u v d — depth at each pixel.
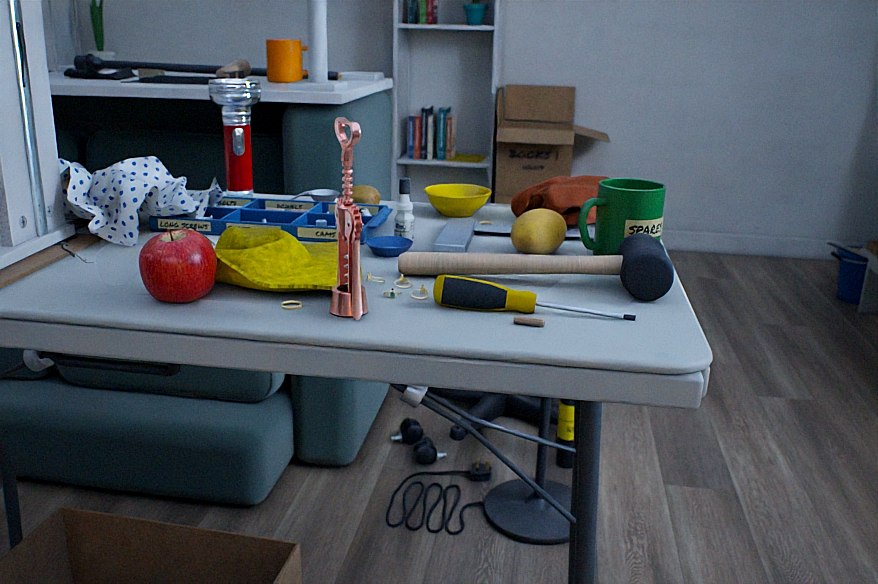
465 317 0.792
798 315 3.023
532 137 3.390
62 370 1.852
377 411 2.131
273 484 1.784
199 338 0.761
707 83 3.639
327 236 1.043
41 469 1.773
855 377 2.482
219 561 1.270
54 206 0.993
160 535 1.277
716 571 1.570
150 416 1.735
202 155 1.871
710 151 3.729
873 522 1.736
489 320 0.785
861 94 3.548
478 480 1.863
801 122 3.626
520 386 0.723
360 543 1.634
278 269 0.896
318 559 1.581
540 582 1.530
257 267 0.882
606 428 2.132
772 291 3.299
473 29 3.447
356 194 1.184
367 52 3.837
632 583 1.532
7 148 0.891
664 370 0.695
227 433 1.688
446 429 2.107
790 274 3.540
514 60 3.742
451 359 0.727
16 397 1.802
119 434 1.715
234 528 1.671
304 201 1.188
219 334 0.753
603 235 0.978
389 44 3.809
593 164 3.833
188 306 0.803
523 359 0.713
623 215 0.954
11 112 0.894
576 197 1.128
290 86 1.630
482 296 0.802
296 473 1.883
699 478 1.900
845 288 3.174
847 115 3.585
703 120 3.691
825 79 3.553
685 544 1.653
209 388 1.797
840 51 3.508
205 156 1.870
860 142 3.611
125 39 4.004
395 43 3.513
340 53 3.859
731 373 2.493
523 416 2.145
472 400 2.211
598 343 0.734
